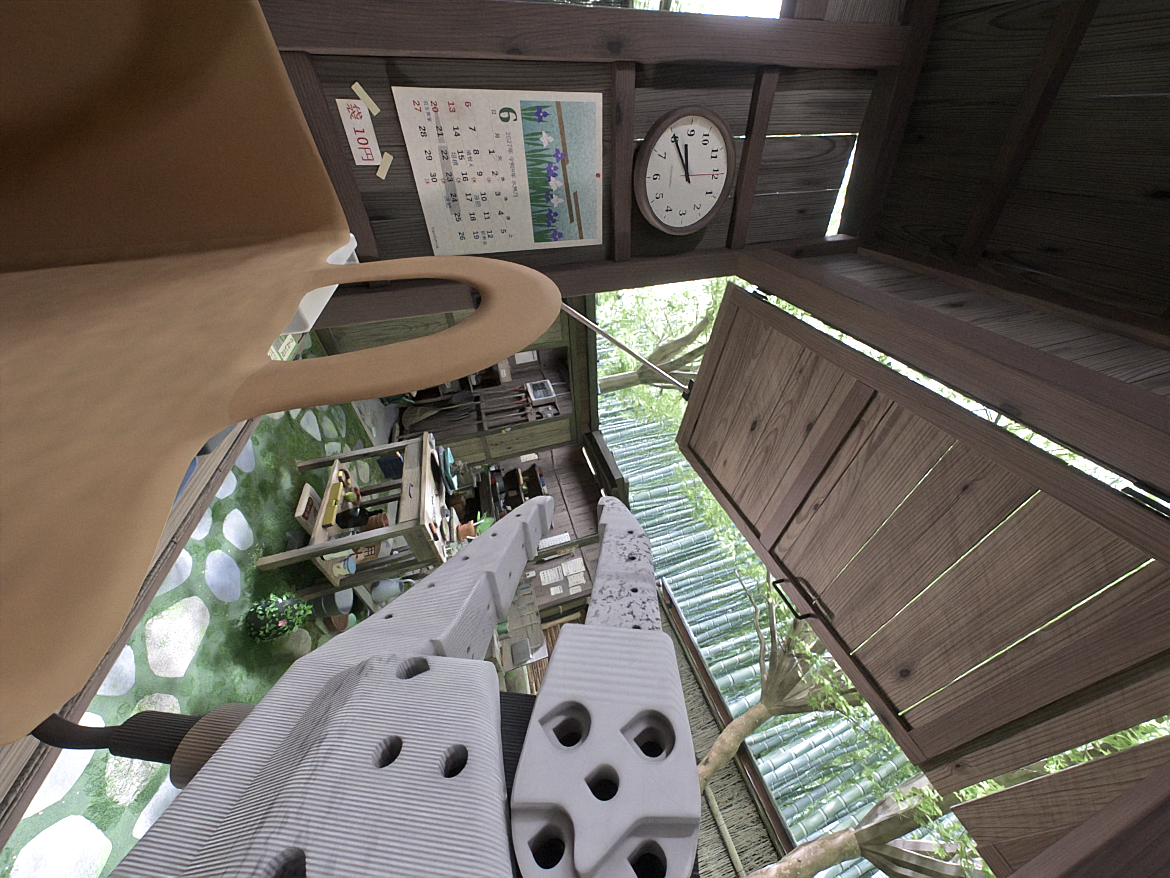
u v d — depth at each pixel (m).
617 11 0.720
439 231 0.878
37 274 0.177
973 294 0.925
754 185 1.022
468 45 0.684
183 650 1.321
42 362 0.118
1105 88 0.746
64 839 0.922
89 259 0.200
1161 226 0.741
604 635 0.059
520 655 3.666
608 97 0.833
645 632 0.060
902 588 0.759
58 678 0.055
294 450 2.272
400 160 0.785
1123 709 0.509
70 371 0.114
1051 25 0.781
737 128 0.953
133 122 0.183
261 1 0.586
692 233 1.077
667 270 1.064
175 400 0.103
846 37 0.866
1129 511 0.485
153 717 0.063
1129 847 0.210
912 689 0.756
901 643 0.769
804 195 1.117
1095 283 0.848
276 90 0.192
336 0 0.608
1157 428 0.462
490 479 5.998
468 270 0.182
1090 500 0.515
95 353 0.122
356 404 3.417
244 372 0.114
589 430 4.400
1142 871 0.203
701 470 1.356
